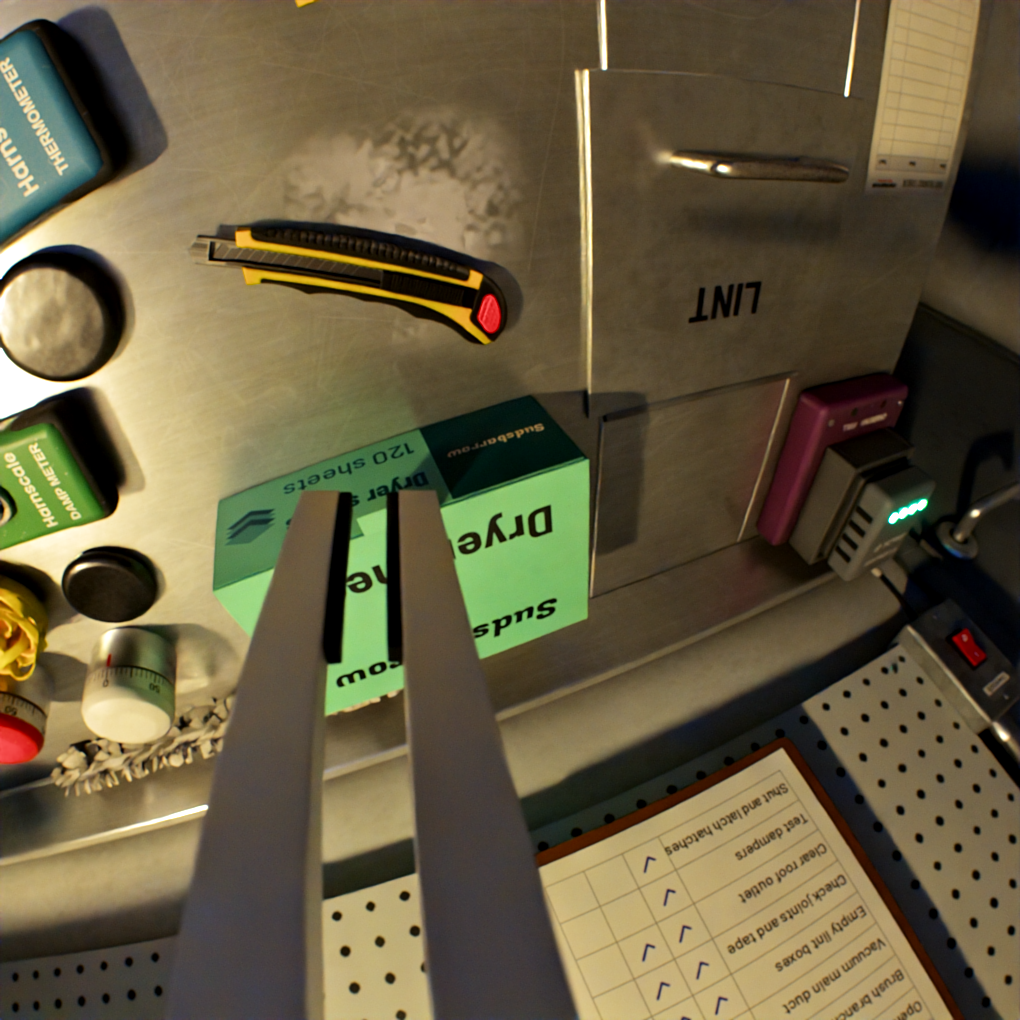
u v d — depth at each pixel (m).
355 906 0.309
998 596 0.431
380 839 0.361
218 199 0.167
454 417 0.285
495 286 0.224
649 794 0.344
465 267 0.215
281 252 0.182
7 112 0.097
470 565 0.268
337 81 0.150
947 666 0.347
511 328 0.257
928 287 0.943
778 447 0.405
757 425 0.376
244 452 0.253
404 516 0.078
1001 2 0.433
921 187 0.251
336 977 0.277
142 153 0.142
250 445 0.252
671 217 0.230
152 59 0.119
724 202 0.230
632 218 0.226
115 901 0.327
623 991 0.249
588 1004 0.246
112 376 0.198
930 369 0.758
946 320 0.902
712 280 0.265
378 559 0.243
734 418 0.362
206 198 0.165
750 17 0.161
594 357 0.280
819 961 0.239
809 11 0.160
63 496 0.202
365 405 0.261
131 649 0.290
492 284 0.223
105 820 0.351
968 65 0.185
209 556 0.290
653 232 0.234
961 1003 0.205
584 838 0.316
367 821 0.371
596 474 0.357
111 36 0.107
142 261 0.171
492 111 0.176
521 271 0.235
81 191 0.130
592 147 0.194
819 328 0.323
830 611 0.451
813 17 0.162
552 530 0.271
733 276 0.267
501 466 0.249
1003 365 0.773
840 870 0.274
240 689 0.051
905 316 0.341
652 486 0.385
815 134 0.209
